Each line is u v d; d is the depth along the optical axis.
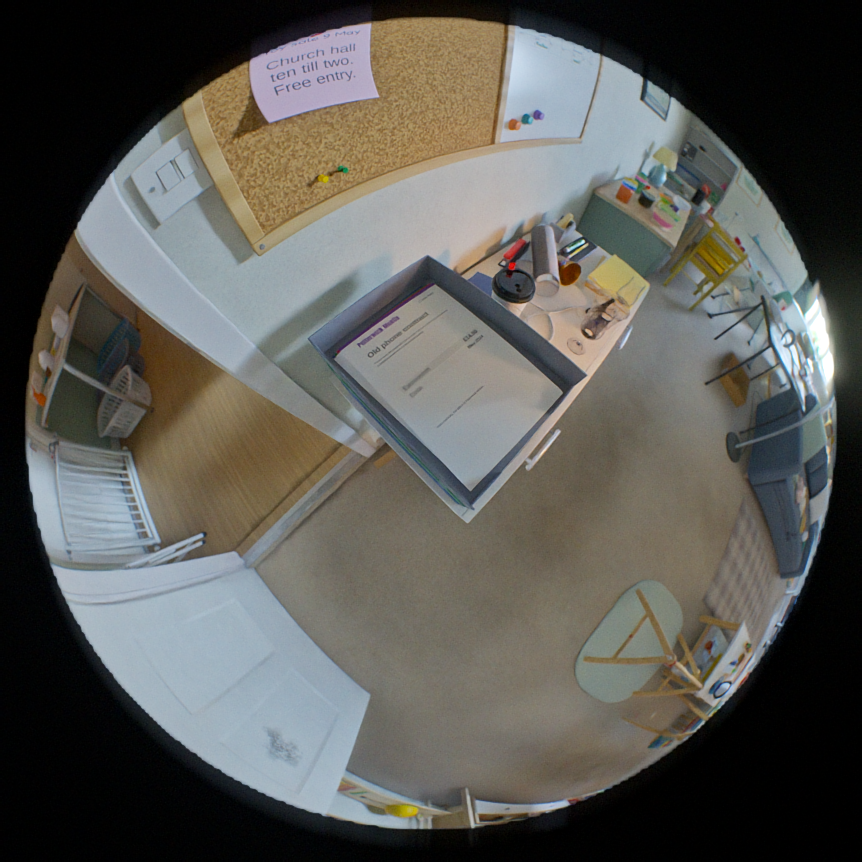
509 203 0.529
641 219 0.710
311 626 0.972
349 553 1.086
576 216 0.891
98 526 0.713
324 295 0.385
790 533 0.667
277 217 0.223
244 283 0.265
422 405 0.348
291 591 1.020
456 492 0.274
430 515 1.142
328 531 1.114
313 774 0.273
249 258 0.245
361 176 0.251
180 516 1.097
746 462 1.189
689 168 1.247
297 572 1.050
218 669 0.455
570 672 0.886
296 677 0.685
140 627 0.313
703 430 1.268
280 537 1.097
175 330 0.217
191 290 0.204
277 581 1.031
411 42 0.083
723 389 1.371
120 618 0.260
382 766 0.676
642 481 1.180
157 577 0.546
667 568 1.025
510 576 1.057
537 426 0.345
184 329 0.227
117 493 1.025
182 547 1.043
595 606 0.995
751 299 1.735
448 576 1.060
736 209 1.064
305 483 1.179
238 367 0.335
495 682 0.892
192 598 0.600
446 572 1.066
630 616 0.949
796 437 0.650
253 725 0.349
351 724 0.619
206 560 0.844
